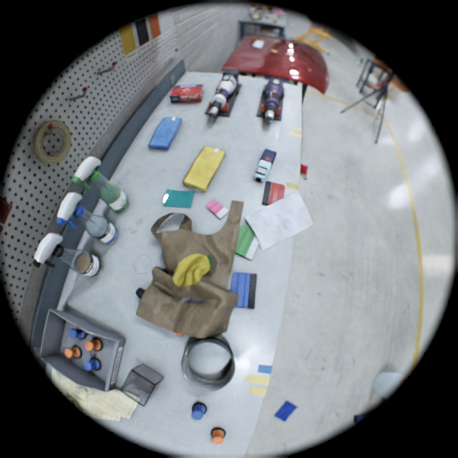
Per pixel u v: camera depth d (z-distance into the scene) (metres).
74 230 0.600
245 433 0.419
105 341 0.513
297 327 1.346
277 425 1.060
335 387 1.154
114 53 0.498
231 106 0.894
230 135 0.822
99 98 0.540
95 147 0.628
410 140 2.203
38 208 0.435
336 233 1.622
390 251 1.556
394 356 1.200
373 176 1.876
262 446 0.986
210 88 0.977
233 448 0.396
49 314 0.450
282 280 0.595
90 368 0.435
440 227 1.654
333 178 1.843
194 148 0.792
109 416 0.408
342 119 2.232
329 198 1.754
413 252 1.547
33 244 0.434
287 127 0.849
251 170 0.748
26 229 0.402
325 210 1.705
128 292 0.577
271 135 0.825
